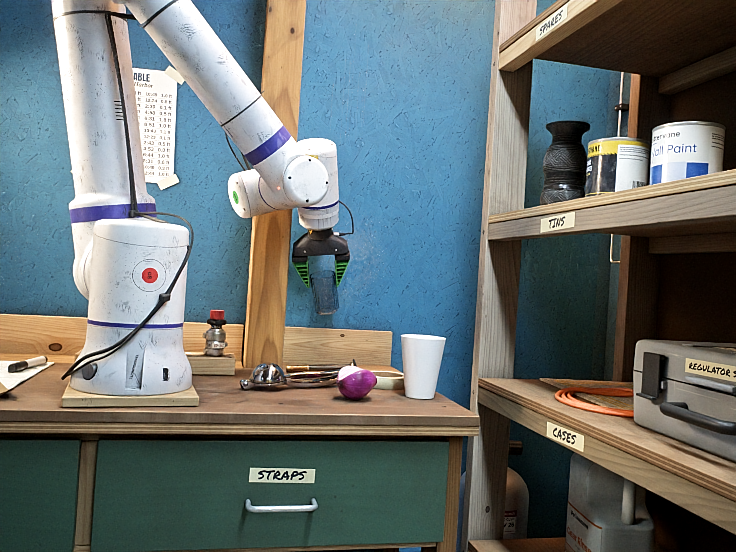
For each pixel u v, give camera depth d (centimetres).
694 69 146.4
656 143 105.7
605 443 99.8
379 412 112.4
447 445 116.3
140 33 160.9
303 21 155.9
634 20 126.1
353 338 171.5
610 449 98.4
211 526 107.0
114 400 103.0
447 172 179.5
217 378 136.2
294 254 157.4
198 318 164.5
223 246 165.8
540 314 186.3
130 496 104.0
